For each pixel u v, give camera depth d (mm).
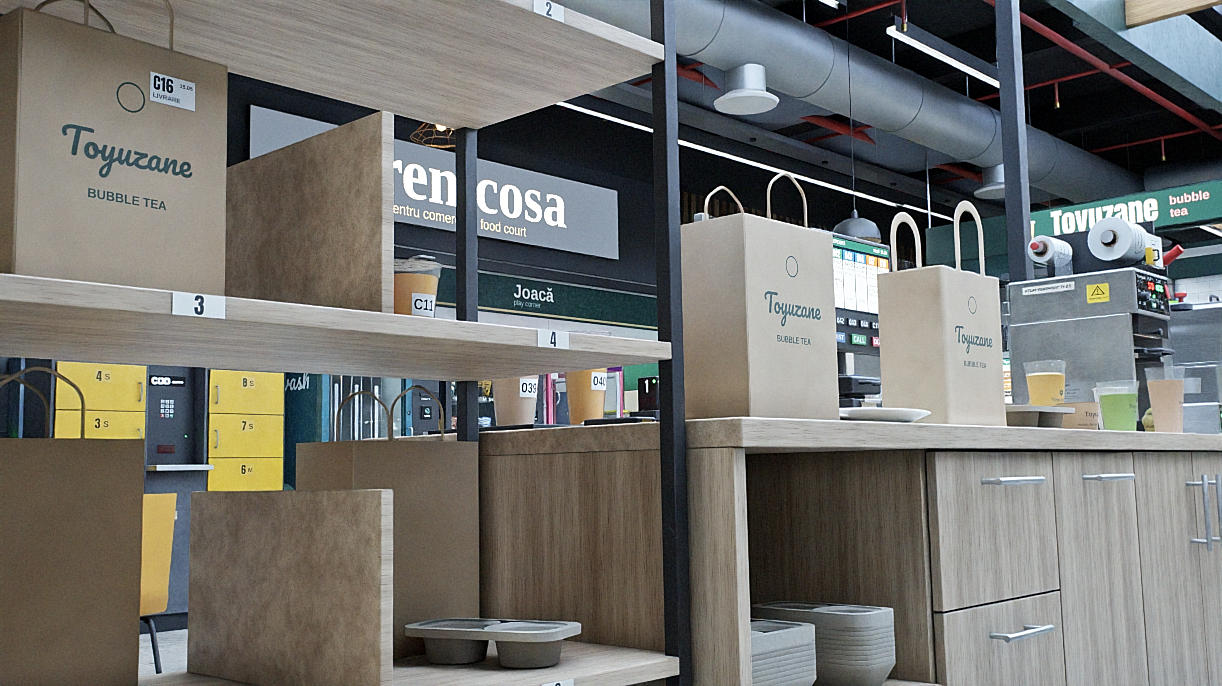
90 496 1264
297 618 1308
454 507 1628
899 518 1904
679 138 8371
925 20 9559
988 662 1950
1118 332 3293
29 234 1113
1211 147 13011
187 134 1249
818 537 2006
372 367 1581
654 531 1588
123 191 1188
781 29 7586
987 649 1952
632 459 1623
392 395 7916
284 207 1384
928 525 1888
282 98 8241
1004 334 12360
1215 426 3826
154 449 6861
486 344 1331
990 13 9445
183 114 1247
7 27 1139
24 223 1110
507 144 9760
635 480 1617
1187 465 2727
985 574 1970
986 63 8936
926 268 2078
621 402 9260
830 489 1996
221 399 7040
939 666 1857
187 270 1235
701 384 1639
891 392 2108
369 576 1223
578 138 10385
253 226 1429
